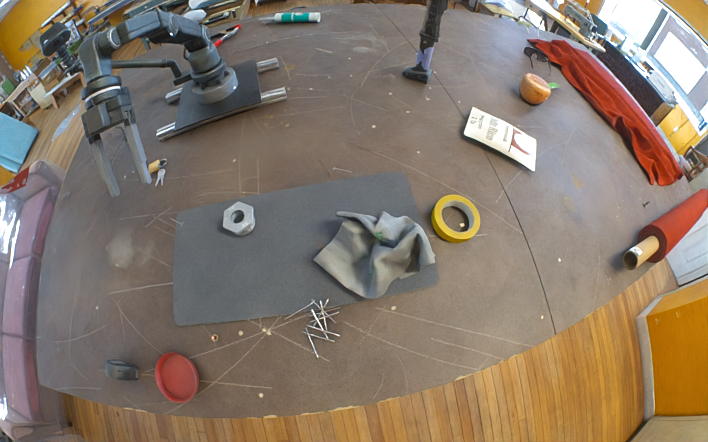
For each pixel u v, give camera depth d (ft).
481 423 3.426
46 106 8.169
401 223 1.668
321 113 2.304
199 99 2.209
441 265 1.721
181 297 1.596
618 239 1.785
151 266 1.697
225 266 1.696
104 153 0.951
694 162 5.208
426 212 1.884
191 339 1.495
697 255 3.130
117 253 1.731
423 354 1.485
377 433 3.460
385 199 1.907
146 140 2.257
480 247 1.772
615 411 2.983
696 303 1.959
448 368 1.441
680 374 1.937
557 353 3.832
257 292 1.629
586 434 2.919
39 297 1.485
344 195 1.920
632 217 1.896
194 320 1.535
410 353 1.490
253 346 1.500
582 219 1.874
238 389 1.379
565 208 1.918
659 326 3.021
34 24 5.954
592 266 1.683
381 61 2.708
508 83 2.671
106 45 0.663
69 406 2.961
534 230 1.827
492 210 1.897
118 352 1.398
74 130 6.843
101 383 1.266
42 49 0.759
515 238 1.799
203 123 2.275
